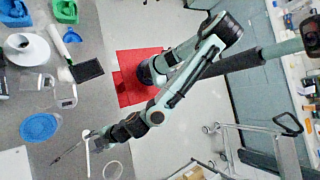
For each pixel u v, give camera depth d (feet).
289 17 5.594
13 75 1.532
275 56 0.951
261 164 6.513
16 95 1.519
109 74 2.034
